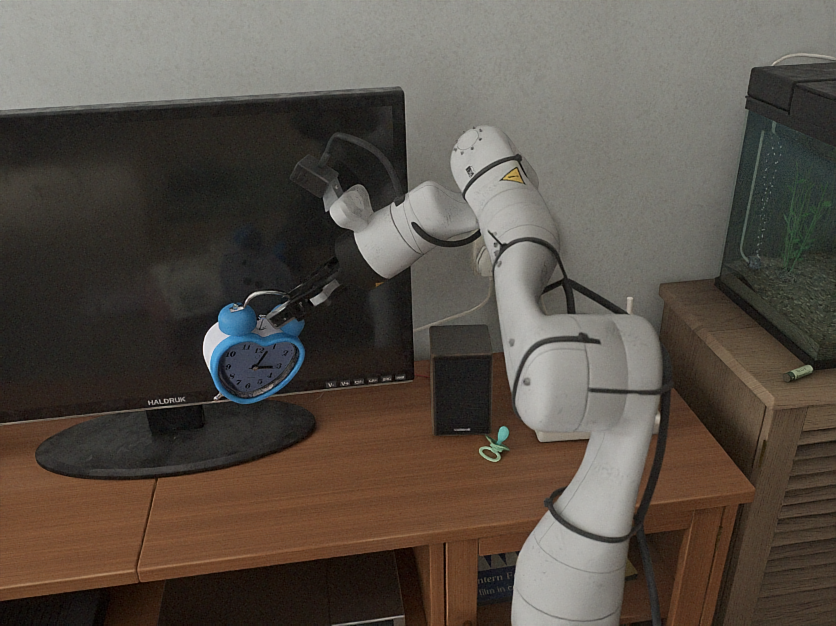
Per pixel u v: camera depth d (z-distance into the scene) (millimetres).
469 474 1078
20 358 1045
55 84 1127
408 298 1091
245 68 1156
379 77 1191
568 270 1403
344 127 963
